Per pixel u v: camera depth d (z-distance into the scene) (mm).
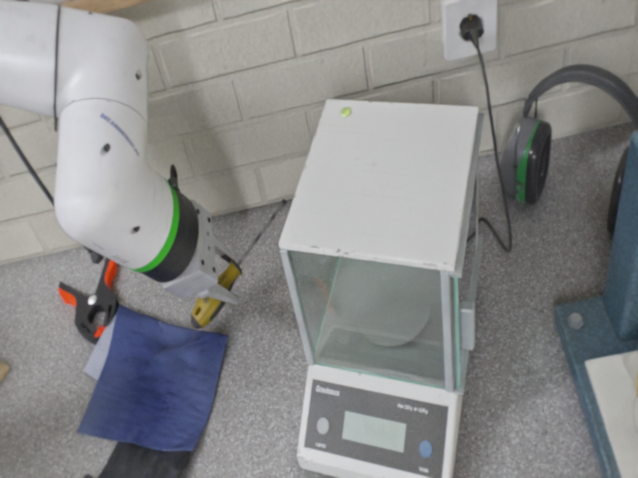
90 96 748
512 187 1048
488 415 893
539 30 1030
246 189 1185
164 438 968
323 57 1036
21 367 1104
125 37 785
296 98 1078
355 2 985
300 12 989
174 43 1008
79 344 1107
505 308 982
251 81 1055
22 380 1088
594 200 1062
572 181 1093
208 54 1022
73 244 1240
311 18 996
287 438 934
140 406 1008
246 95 1069
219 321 1076
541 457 847
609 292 891
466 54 996
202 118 1091
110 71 762
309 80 1060
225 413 977
